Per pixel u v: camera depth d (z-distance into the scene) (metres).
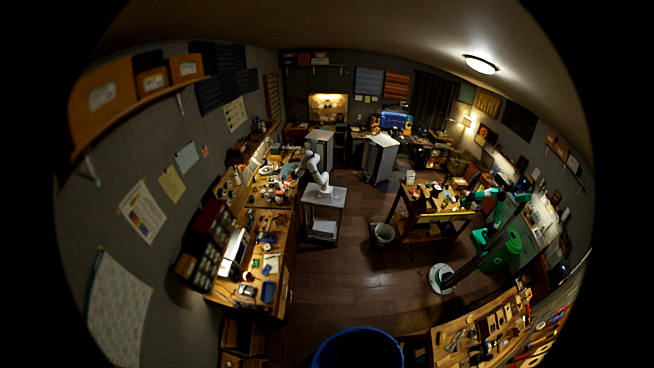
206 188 1.118
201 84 0.841
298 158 2.340
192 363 0.488
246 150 1.454
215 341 0.867
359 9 0.555
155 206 0.610
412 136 3.284
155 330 0.361
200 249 0.763
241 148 1.381
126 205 0.401
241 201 1.300
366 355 1.146
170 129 0.678
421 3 0.308
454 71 1.977
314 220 2.358
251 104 1.774
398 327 1.356
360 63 2.623
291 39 1.480
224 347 0.886
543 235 0.911
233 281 1.020
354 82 2.909
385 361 0.831
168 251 0.679
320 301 1.652
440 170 3.632
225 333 0.977
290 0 0.439
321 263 2.020
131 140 0.403
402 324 1.375
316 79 2.894
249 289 1.023
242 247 1.212
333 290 1.753
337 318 1.499
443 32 0.542
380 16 0.614
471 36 0.388
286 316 1.306
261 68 1.844
